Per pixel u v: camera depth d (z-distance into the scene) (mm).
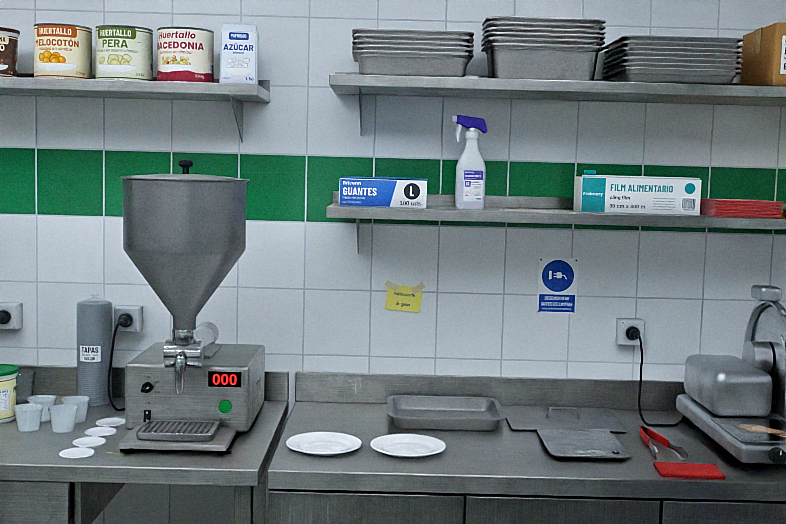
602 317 2953
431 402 2883
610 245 2933
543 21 2641
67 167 2901
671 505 2284
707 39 2604
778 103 2783
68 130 2891
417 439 2515
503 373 2966
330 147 2901
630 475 2305
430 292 2942
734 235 2932
